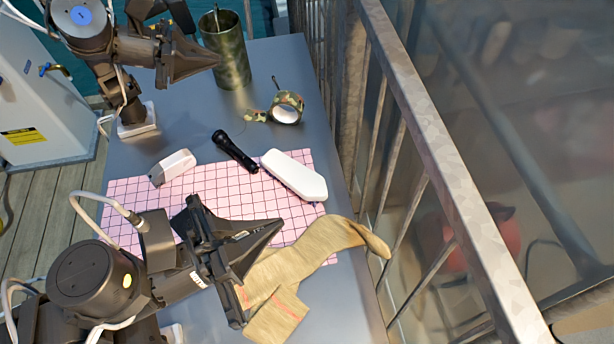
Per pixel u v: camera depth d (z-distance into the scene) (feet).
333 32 2.906
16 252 5.271
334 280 2.143
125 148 2.801
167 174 2.523
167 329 1.981
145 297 1.158
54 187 5.885
